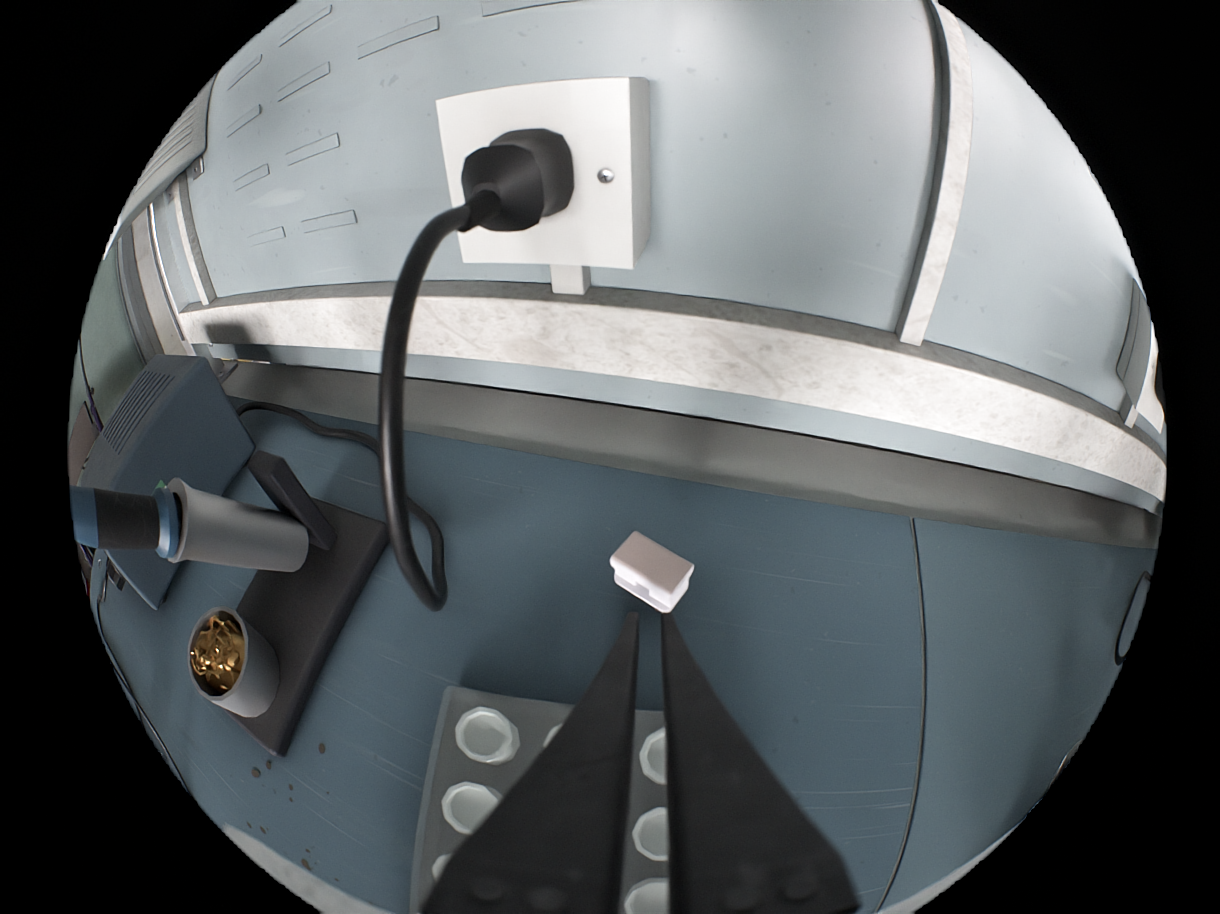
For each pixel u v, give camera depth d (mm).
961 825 103
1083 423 155
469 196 130
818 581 209
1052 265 129
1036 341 160
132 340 1133
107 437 166
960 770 127
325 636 181
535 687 180
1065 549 196
